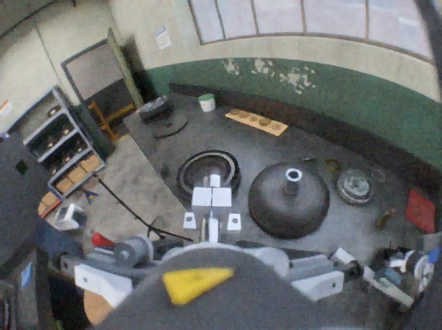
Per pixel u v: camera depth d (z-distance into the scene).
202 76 1.191
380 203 0.383
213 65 1.010
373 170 0.475
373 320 0.166
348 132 0.555
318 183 0.461
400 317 0.123
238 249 0.051
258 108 0.935
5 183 0.708
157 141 1.008
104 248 0.071
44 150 2.049
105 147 2.944
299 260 0.072
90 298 0.574
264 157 0.686
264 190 0.497
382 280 0.188
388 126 0.393
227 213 0.160
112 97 3.830
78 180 2.459
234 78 0.947
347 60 0.399
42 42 1.224
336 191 0.479
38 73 1.446
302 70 0.579
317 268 0.063
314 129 0.703
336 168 0.542
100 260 0.059
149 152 0.937
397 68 0.259
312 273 0.062
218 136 0.880
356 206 0.415
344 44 0.368
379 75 0.330
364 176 0.459
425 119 0.245
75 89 2.063
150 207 1.789
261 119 0.865
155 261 0.070
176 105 1.418
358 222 0.377
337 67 0.448
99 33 1.846
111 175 2.472
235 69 0.887
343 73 0.443
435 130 0.220
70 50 1.668
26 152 1.143
